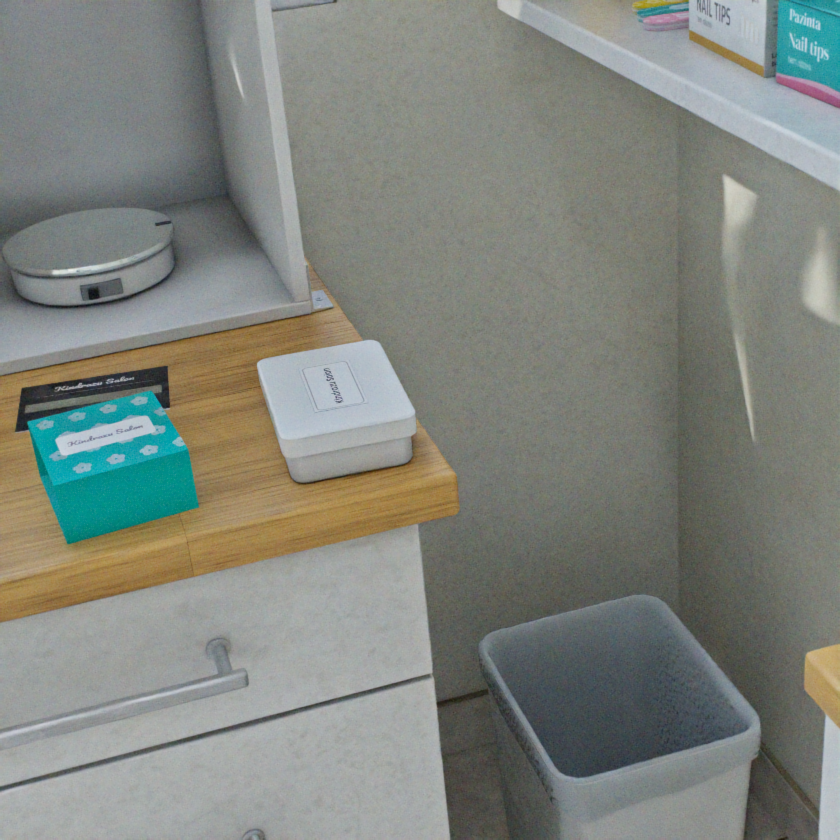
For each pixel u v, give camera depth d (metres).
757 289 1.430
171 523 0.862
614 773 1.303
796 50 0.970
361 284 1.496
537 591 1.734
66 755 0.915
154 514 0.865
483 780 1.746
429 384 1.570
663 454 1.704
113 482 0.846
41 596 0.835
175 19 1.278
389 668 0.962
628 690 1.581
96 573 0.840
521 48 1.438
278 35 1.362
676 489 1.731
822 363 1.338
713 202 1.482
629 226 1.560
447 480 0.885
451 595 1.699
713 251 1.506
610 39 1.152
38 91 1.269
